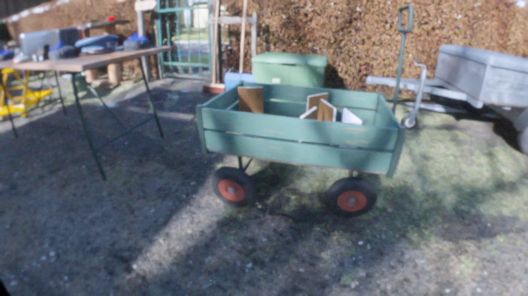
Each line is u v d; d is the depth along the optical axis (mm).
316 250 877
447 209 1096
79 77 2485
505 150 1725
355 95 1358
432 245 878
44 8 3308
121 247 727
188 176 1271
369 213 1096
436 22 2821
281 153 979
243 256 818
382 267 792
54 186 923
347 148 935
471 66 1775
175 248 796
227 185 1046
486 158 1604
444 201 1160
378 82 2171
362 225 1018
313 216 1070
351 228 1000
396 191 1254
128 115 2006
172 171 1293
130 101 2383
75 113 1906
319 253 863
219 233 915
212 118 968
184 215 981
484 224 958
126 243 753
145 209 964
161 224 900
